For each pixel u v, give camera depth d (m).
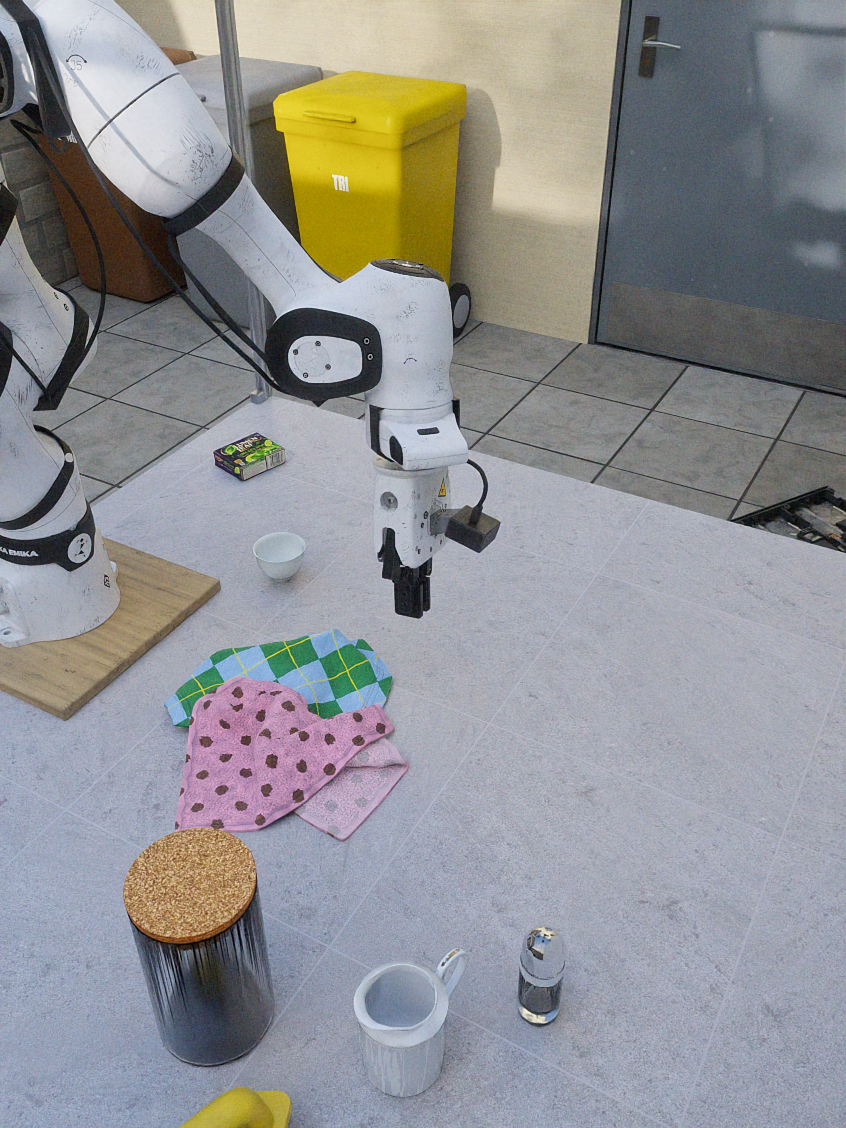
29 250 4.209
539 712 1.208
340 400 3.530
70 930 0.979
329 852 1.049
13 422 1.113
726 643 1.306
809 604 1.368
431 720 1.198
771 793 1.109
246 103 3.398
